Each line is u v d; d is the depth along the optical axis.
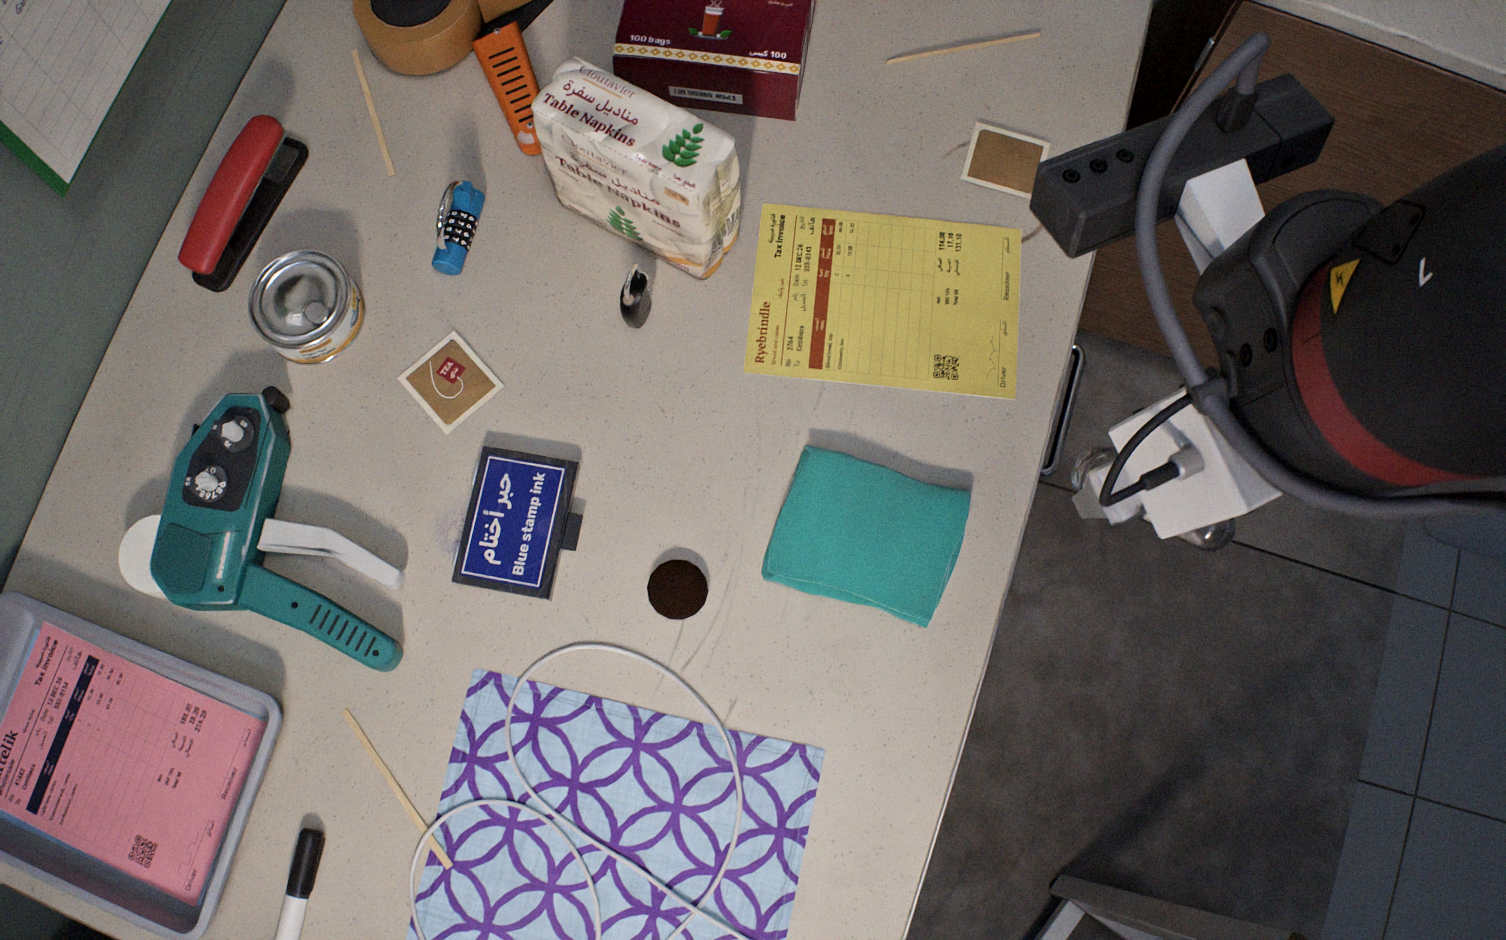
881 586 0.857
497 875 0.822
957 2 1.013
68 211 0.834
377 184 0.966
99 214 0.872
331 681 0.859
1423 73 1.003
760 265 0.944
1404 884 1.624
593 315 0.934
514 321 0.933
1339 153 1.159
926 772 0.843
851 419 0.912
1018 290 0.939
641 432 0.909
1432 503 0.368
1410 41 0.969
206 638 0.866
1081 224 0.415
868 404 0.915
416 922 0.809
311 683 0.858
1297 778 1.668
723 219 0.880
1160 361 1.839
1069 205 0.415
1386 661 1.713
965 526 0.890
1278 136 0.428
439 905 0.816
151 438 0.908
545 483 0.882
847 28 1.005
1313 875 1.631
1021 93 0.989
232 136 0.980
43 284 0.832
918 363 0.922
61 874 0.788
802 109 0.983
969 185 0.965
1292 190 1.249
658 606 0.862
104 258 0.896
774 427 0.910
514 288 0.941
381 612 0.872
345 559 0.852
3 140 0.703
